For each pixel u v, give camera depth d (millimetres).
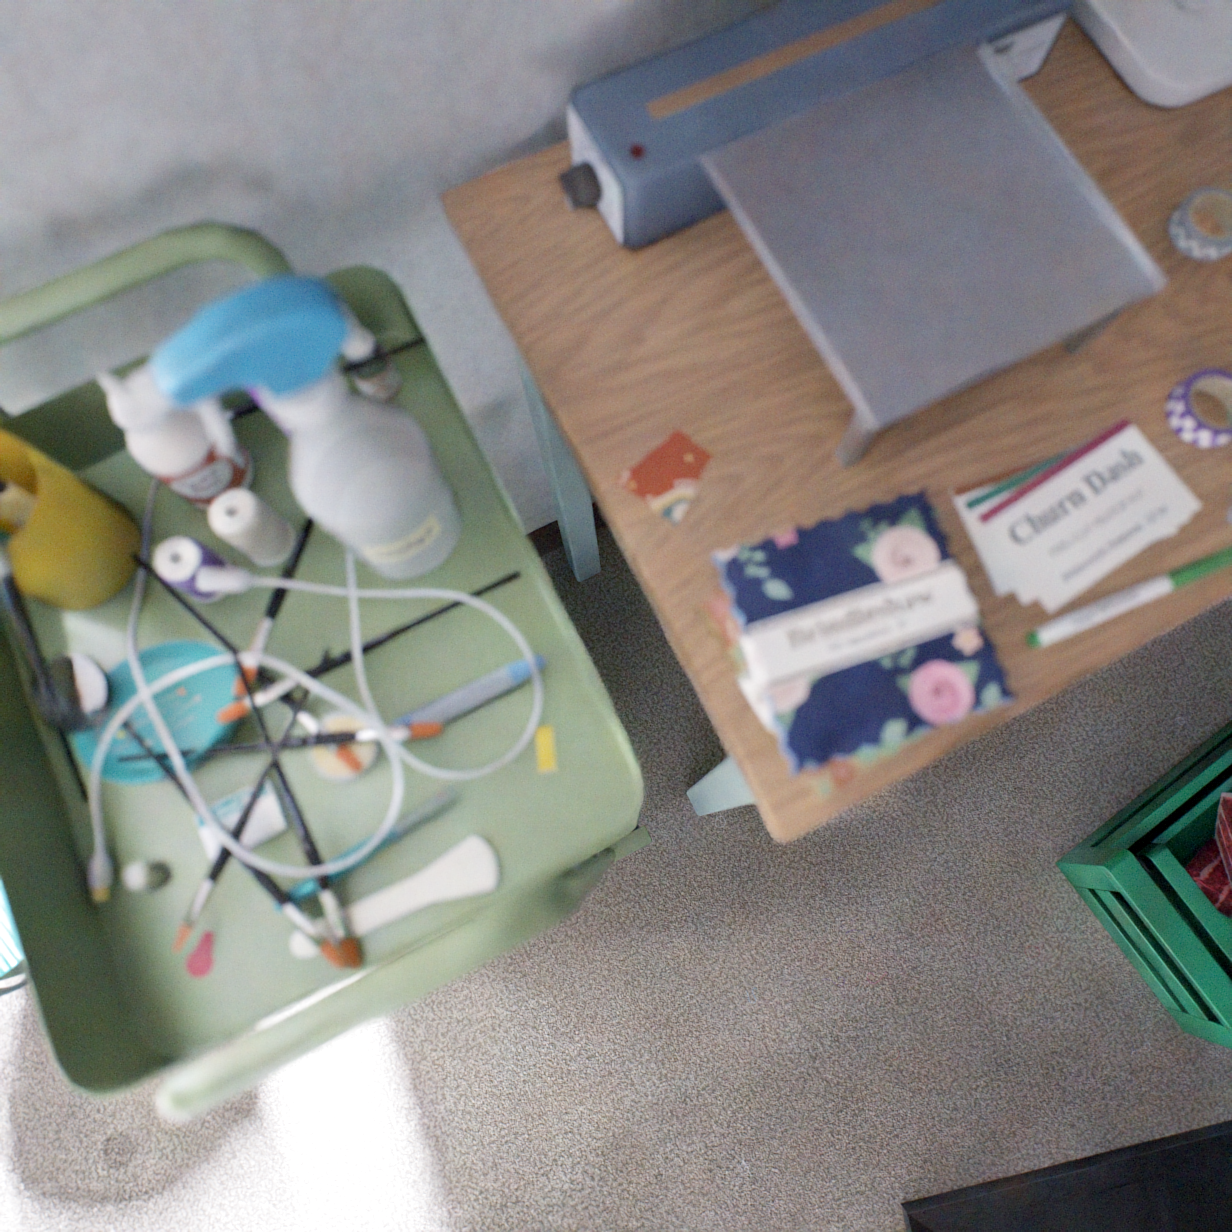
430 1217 1072
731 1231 1067
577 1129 1097
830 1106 1102
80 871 493
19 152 419
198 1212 1075
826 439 506
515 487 1053
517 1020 1130
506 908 374
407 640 532
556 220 544
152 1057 463
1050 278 456
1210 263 535
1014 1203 1045
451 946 362
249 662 496
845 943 1151
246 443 565
